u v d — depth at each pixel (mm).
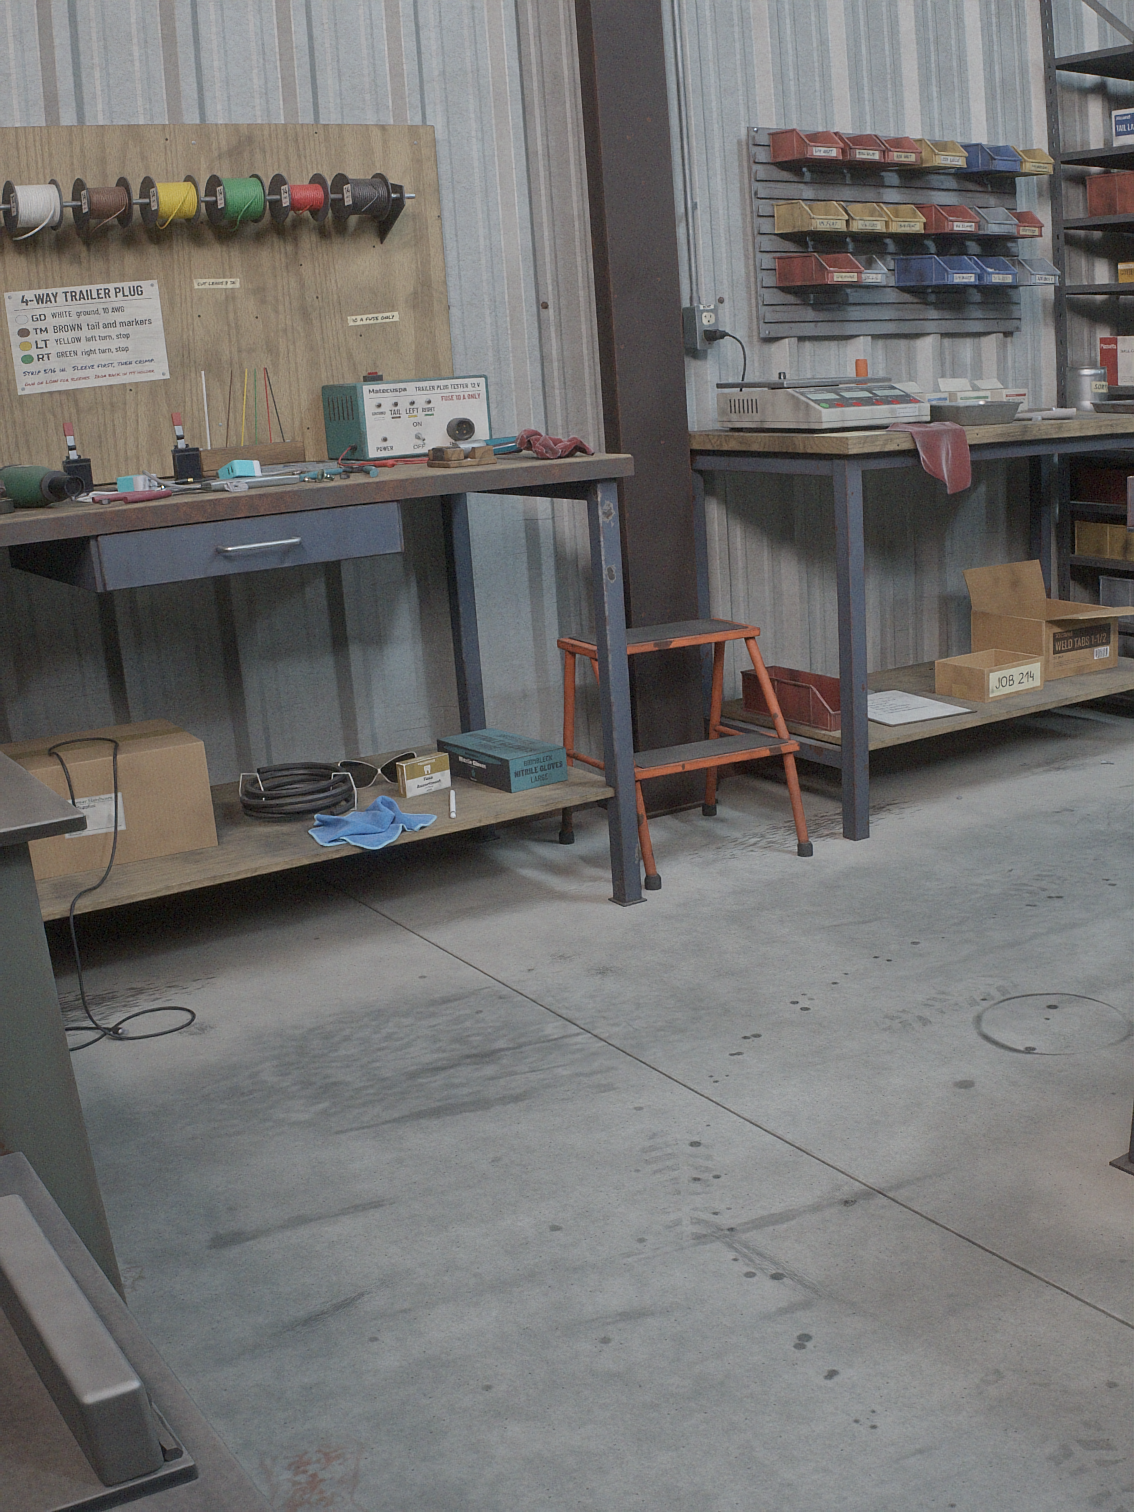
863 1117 2032
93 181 2659
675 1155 1966
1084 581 4316
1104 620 3707
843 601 3067
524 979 2577
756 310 3530
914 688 3646
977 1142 1941
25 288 2641
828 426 3035
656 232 3144
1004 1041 2226
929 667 3874
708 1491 1333
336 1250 1780
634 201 3101
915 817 3329
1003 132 3824
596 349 3335
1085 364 4148
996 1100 2049
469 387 2943
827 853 3128
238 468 2406
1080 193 4015
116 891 2410
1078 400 3733
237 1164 1996
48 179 2617
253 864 2512
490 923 2847
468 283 3144
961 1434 1383
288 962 2705
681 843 3250
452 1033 2379
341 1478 1375
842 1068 2180
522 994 2524
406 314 3036
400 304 3025
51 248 2649
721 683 3300
